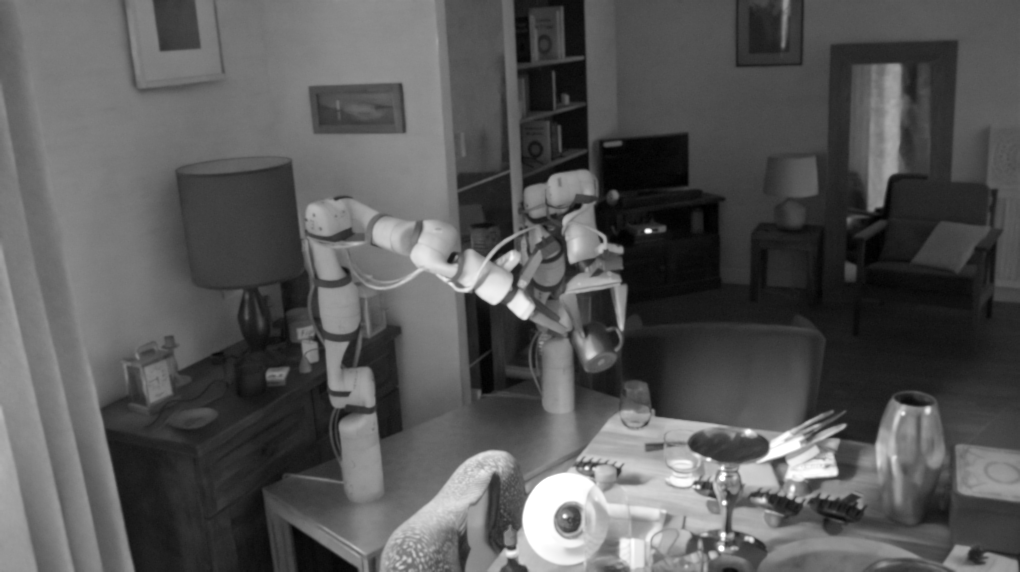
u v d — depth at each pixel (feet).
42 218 6.442
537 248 6.207
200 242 7.939
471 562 6.257
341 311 6.785
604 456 7.068
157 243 8.415
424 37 8.780
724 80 19.236
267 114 9.696
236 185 7.757
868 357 15.561
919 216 17.043
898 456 5.706
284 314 9.697
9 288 6.132
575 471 6.856
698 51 19.295
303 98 9.545
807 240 18.134
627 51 19.923
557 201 6.654
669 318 18.179
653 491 6.499
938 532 5.766
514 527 6.548
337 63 9.260
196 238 7.955
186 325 8.825
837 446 7.006
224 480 7.393
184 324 8.800
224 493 7.403
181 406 7.790
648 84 19.929
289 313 9.215
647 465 6.886
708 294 19.609
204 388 8.173
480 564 6.367
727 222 20.033
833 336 16.664
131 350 8.215
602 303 9.901
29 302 6.360
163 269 8.505
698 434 5.640
